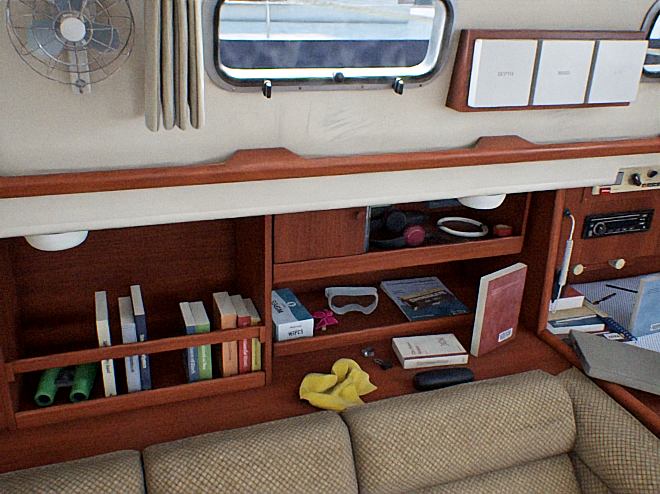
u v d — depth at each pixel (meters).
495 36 1.187
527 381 1.586
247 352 1.607
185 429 1.454
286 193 1.271
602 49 1.248
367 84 1.186
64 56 0.995
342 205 1.330
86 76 1.003
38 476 1.239
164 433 1.439
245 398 1.566
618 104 1.345
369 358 1.749
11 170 1.068
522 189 1.472
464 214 2.092
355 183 1.312
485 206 1.480
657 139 1.456
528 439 1.509
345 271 1.694
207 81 1.091
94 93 1.041
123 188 1.093
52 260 1.653
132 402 1.506
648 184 1.843
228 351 1.596
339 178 1.292
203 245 1.779
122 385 1.596
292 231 1.595
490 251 1.835
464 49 1.186
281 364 1.706
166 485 1.255
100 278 1.715
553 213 1.762
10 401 1.400
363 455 1.402
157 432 1.441
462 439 1.457
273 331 1.788
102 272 1.711
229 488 1.283
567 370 1.706
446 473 1.450
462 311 1.975
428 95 1.251
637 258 2.372
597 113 1.420
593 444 1.517
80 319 1.741
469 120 1.316
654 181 1.850
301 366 1.701
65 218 1.147
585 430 1.549
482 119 1.326
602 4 1.264
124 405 1.502
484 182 1.425
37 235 1.164
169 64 0.928
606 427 1.525
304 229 1.604
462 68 1.199
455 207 2.128
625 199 1.861
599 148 1.403
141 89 1.062
